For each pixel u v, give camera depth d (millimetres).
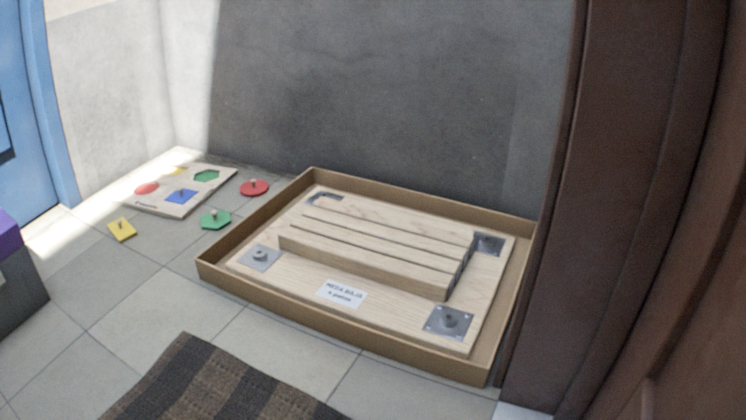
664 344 282
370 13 786
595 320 420
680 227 317
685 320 266
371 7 779
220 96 1042
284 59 914
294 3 839
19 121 756
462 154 845
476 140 819
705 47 252
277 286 693
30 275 595
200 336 619
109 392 507
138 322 630
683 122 287
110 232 833
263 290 653
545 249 411
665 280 326
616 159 340
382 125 891
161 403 499
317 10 826
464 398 544
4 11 625
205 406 508
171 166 1082
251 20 900
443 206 889
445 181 889
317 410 516
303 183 970
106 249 783
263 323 652
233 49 958
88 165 929
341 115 920
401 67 814
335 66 871
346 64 859
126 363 557
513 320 490
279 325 650
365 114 895
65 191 875
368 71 846
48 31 715
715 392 172
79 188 917
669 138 299
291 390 540
